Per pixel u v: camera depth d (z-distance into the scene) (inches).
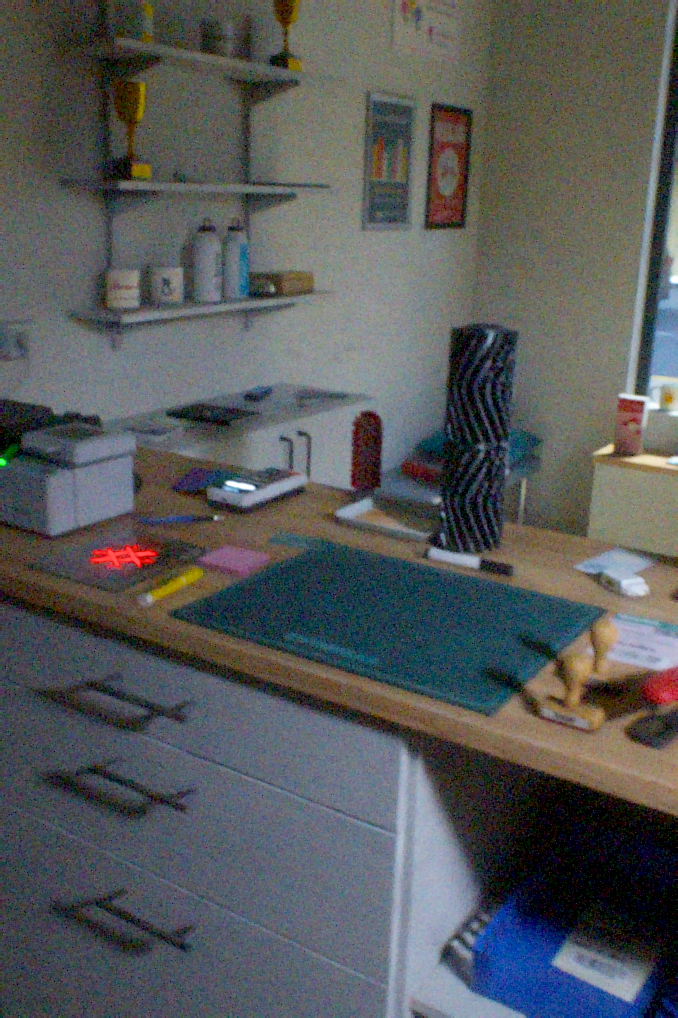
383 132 142.35
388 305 152.21
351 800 47.67
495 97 165.00
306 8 123.60
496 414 59.66
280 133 123.86
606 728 41.96
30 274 96.77
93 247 102.63
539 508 176.88
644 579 58.66
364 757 46.68
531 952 53.19
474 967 50.04
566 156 161.03
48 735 58.88
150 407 113.75
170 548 60.67
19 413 69.50
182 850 54.85
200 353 119.08
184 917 56.00
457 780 50.19
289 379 134.73
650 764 39.37
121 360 108.73
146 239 108.52
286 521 66.77
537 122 162.28
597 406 167.35
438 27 149.22
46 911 62.94
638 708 43.70
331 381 143.16
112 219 102.90
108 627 52.96
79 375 104.20
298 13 122.52
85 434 64.57
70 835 59.90
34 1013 66.26
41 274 97.85
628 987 50.86
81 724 57.05
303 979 52.06
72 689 56.79
